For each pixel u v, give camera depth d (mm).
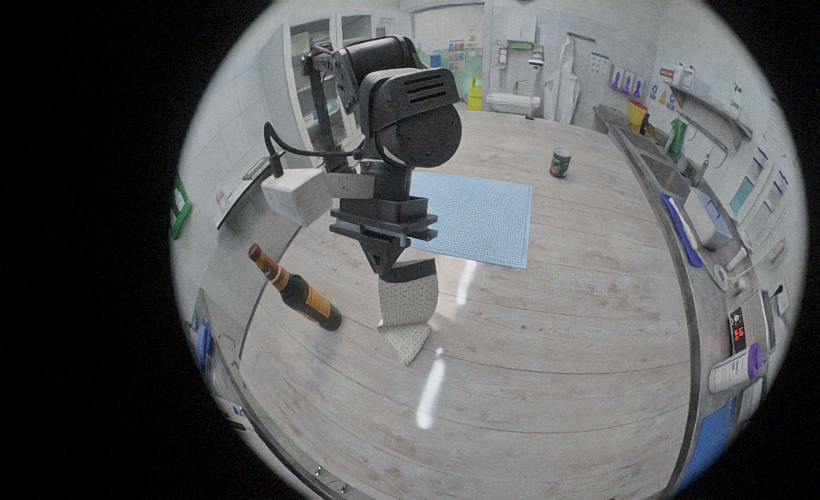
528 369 343
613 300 436
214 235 381
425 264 272
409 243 213
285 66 395
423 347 363
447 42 3341
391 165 159
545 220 600
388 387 297
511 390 315
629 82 1431
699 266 495
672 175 1060
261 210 825
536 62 901
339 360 312
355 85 110
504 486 166
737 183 499
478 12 2627
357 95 114
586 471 170
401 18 1193
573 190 705
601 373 325
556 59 1572
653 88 1312
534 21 1199
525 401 299
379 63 121
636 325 388
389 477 151
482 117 1177
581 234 570
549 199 663
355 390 277
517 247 530
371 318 389
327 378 276
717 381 185
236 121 353
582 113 1979
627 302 430
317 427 182
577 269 494
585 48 1364
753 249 368
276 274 203
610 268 496
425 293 278
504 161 807
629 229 594
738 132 372
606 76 1535
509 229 568
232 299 524
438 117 133
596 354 354
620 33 1051
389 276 226
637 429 214
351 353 329
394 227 165
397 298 261
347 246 510
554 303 436
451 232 554
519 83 1904
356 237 176
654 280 468
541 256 517
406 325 386
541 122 1177
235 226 585
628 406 261
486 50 1644
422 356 350
